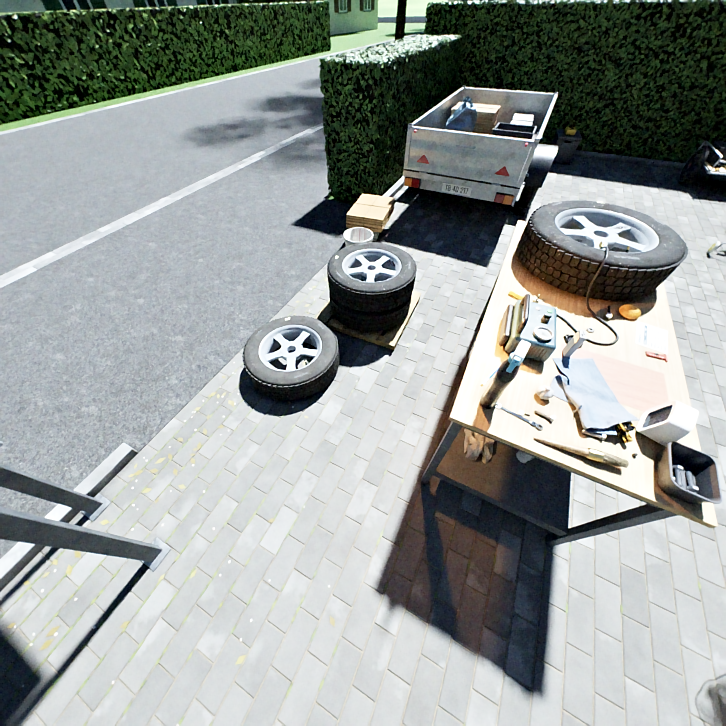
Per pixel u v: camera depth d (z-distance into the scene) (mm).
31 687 1112
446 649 1160
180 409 1858
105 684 1114
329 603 1253
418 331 2261
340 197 3719
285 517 1463
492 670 1122
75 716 1065
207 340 2230
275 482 1573
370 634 1191
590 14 3724
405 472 1594
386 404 1859
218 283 2676
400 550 1369
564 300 1306
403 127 3599
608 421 905
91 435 1755
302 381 1759
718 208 3447
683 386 1015
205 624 1217
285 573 1321
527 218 3362
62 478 1598
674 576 1294
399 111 3334
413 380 1972
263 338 1984
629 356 1102
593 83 4097
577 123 4436
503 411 964
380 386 1947
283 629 1203
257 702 1080
